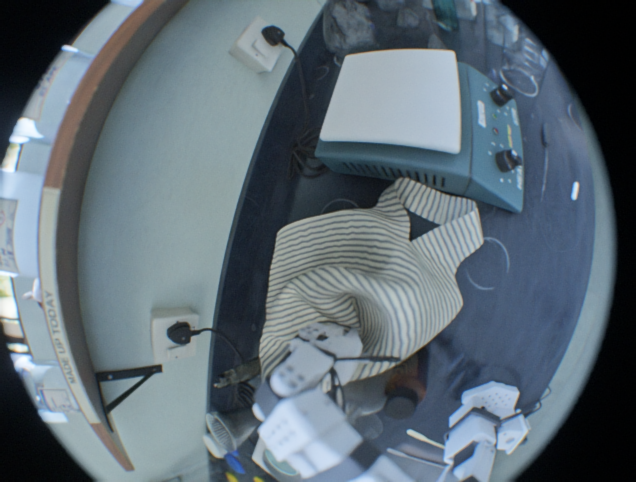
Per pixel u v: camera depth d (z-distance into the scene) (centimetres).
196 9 14.2
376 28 28.9
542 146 12.8
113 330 22.0
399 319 17.1
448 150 15.0
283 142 38.9
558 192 11.9
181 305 32.8
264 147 35.7
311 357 14.5
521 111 14.1
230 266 37.8
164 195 25.8
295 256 33.2
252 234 40.0
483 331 18.4
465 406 14.8
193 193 29.7
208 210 32.9
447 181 19.0
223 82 25.9
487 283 19.0
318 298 22.7
